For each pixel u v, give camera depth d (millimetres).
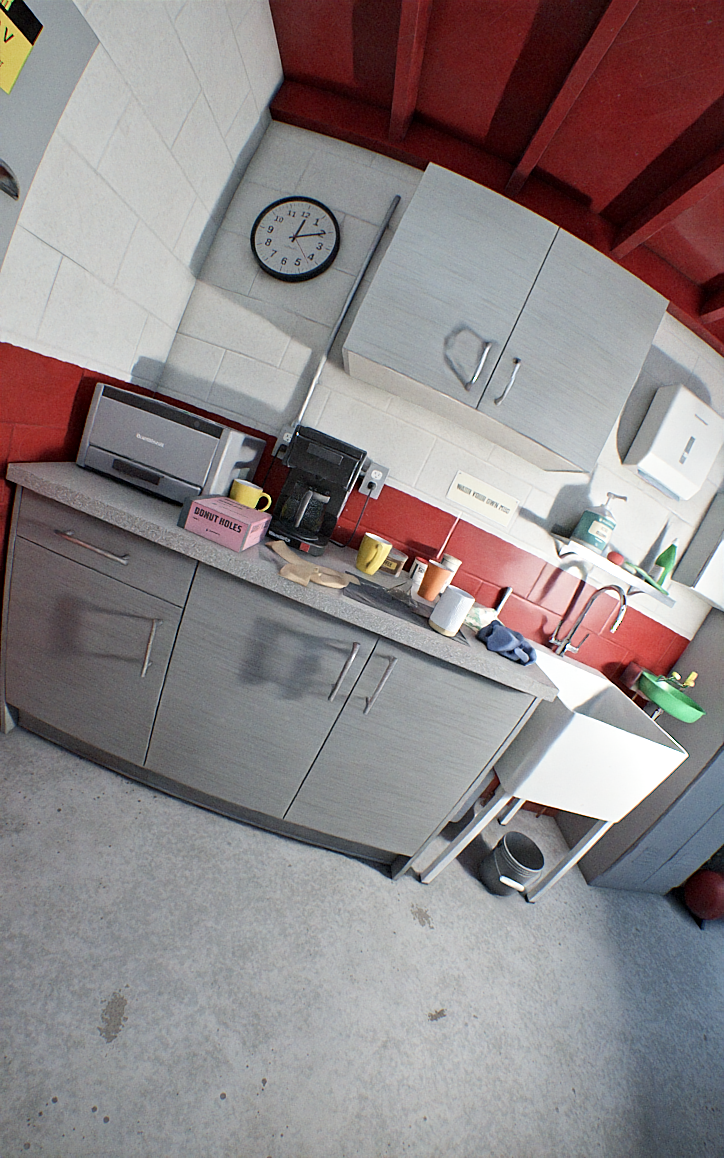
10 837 817
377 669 942
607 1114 610
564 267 853
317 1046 679
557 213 975
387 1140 520
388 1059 689
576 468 1066
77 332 791
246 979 775
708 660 1398
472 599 893
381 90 805
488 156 923
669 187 723
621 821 1481
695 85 434
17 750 1048
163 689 981
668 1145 521
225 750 1039
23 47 253
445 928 1099
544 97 648
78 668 971
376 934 1011
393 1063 683
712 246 825
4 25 214
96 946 700
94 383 946
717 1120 570
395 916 1089
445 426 1287
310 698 974
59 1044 495
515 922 1194
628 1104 635
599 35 394
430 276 883
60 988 587
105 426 913
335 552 1255
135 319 967
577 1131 569
